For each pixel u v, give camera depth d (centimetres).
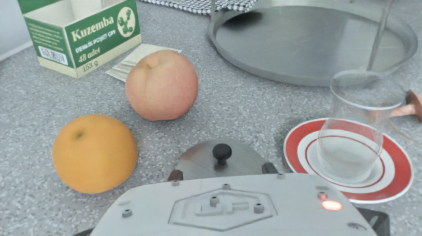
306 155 33.9
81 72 47.7
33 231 28.7
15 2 52.3
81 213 30.0
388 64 48.9
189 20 63.9
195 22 63.2
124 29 52.3
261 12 65.4
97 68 50.0
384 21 39.6
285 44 54.6
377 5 68.1
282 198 13.3
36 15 47.7
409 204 30.4
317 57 51.0
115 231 12.0
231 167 31.6
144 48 50.9
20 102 43.3
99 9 48.6
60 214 29.9
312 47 53.5
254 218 11.5
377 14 60.5
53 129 39.1
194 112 41.3
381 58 50.3
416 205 30.3
